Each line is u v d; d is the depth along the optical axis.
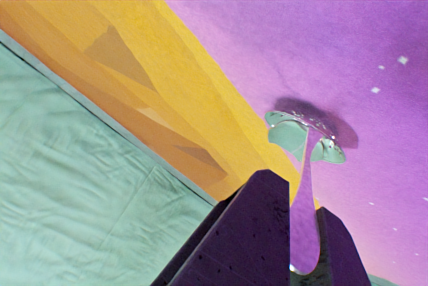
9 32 0.431
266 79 0.188
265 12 0.142
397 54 0.124
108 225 0.678
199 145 0.398
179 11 0.171
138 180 0.711
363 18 0.119
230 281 0.071
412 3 0.104
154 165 0.733
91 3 0.222
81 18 0.258
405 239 0.285
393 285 0.497
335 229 0.112
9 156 0.560
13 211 0.584
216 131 0.312
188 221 0.833
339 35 0.132
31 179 0.597
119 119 0.530
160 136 0.472
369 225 0.301
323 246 0.104
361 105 0.163
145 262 0.771
